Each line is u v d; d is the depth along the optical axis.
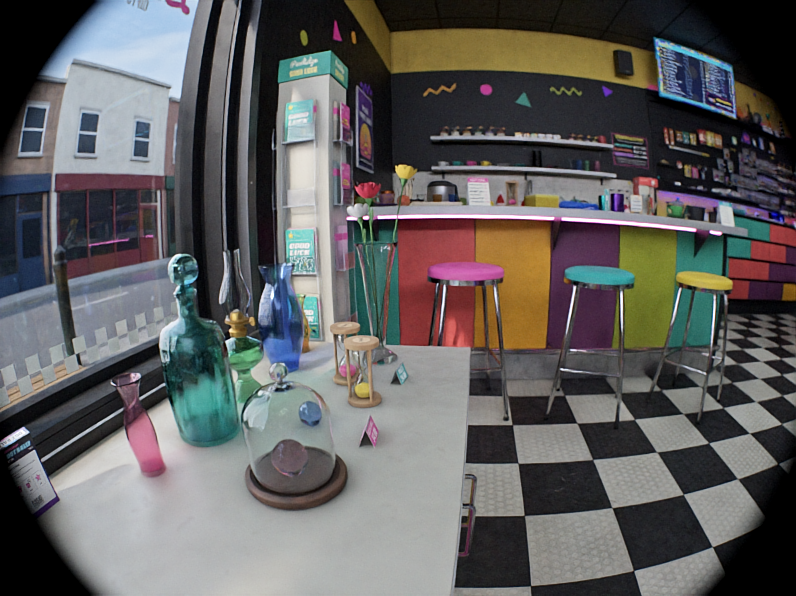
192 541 0.354
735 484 0.845
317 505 0.455
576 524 0.936
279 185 1.311
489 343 2.088
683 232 1.755
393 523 0.429
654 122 3.263
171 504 0.415
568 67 3.353
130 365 0.865
